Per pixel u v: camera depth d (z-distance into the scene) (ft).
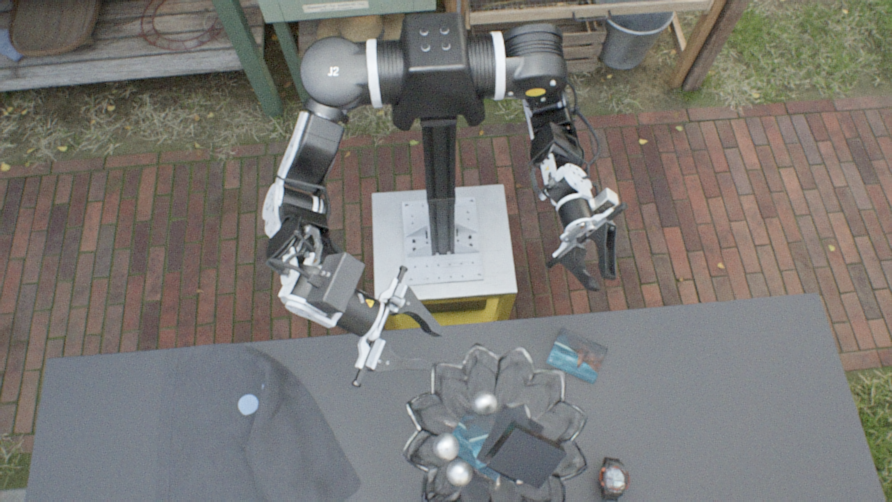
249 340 6.390
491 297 5.086
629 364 3.955
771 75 7.786
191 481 3.639
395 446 3.740
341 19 7.143
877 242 6.903
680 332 4.044
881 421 6.090
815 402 3.862
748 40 8.052
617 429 3.790
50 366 3.915
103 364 3.924
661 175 7.235
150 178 7.162
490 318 6.000
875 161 7.344
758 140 7.445
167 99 7.605
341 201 7.058
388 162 7.270
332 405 3.836
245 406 3.821
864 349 6.403
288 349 3.977
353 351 3.976
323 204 3.092
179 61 6.630
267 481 3.574
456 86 2.897
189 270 6.699
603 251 2.949
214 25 6.839
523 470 2.999
